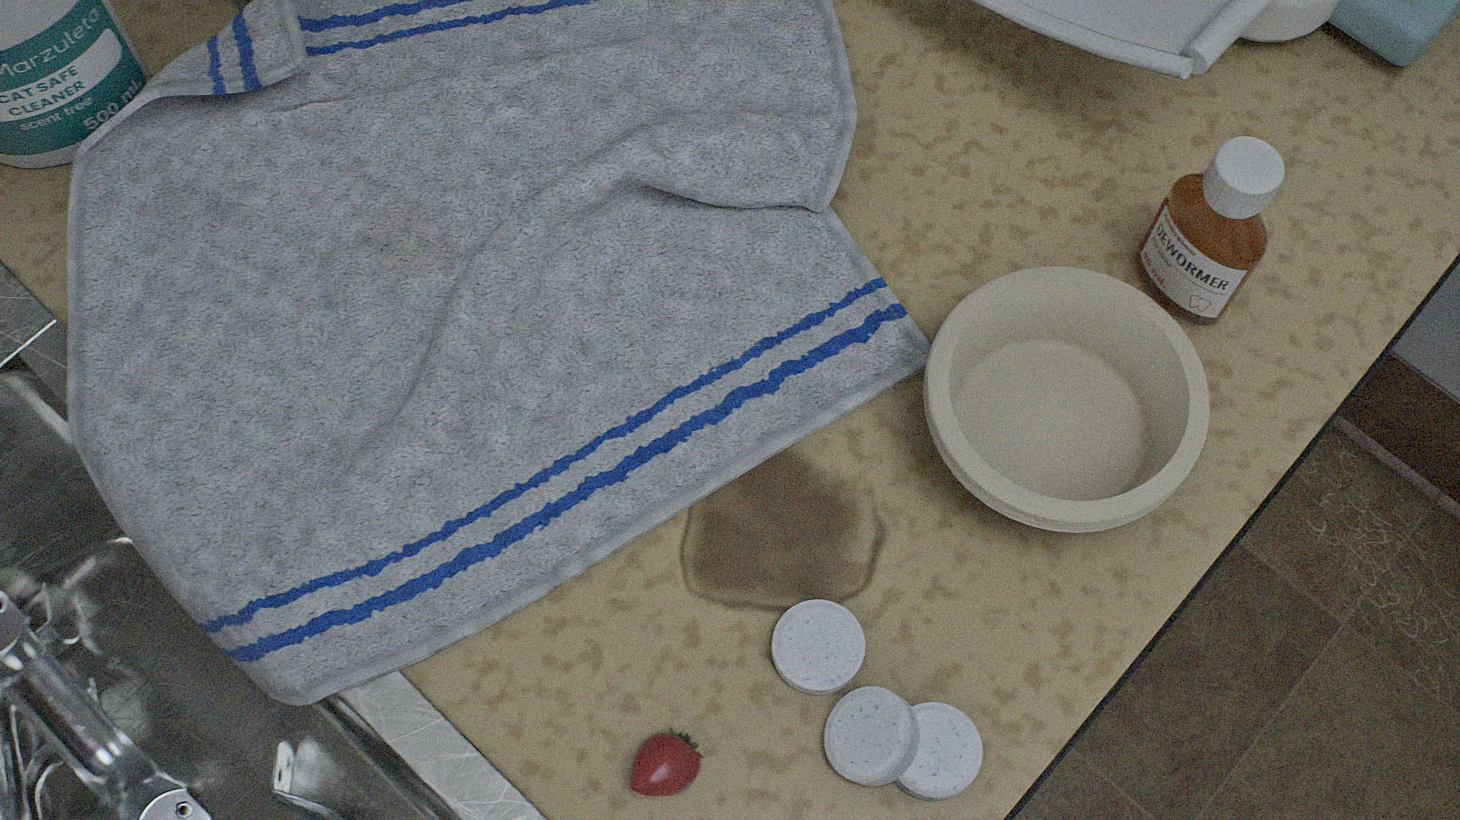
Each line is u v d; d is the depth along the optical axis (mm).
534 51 666
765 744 536
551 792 528
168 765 684
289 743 689
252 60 643
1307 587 1499
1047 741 536
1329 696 1449
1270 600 1493
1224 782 1412
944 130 654
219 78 637
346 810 676
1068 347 594
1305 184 643
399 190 635
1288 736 1432
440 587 557
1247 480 581
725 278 616
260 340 603
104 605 718
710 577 563
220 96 657
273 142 638
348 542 554
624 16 677
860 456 586
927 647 552
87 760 634
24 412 626
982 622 556
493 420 582
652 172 599
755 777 531
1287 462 585
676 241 623
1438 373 1424
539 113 652
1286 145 652
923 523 573
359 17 677
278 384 594
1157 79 667
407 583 557
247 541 557
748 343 602
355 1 681
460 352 574
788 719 540
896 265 624
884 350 602
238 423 586
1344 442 1570
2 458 639
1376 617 1484
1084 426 580
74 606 718
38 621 714
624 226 627
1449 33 681
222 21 682
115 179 635
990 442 577
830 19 676
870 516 575
